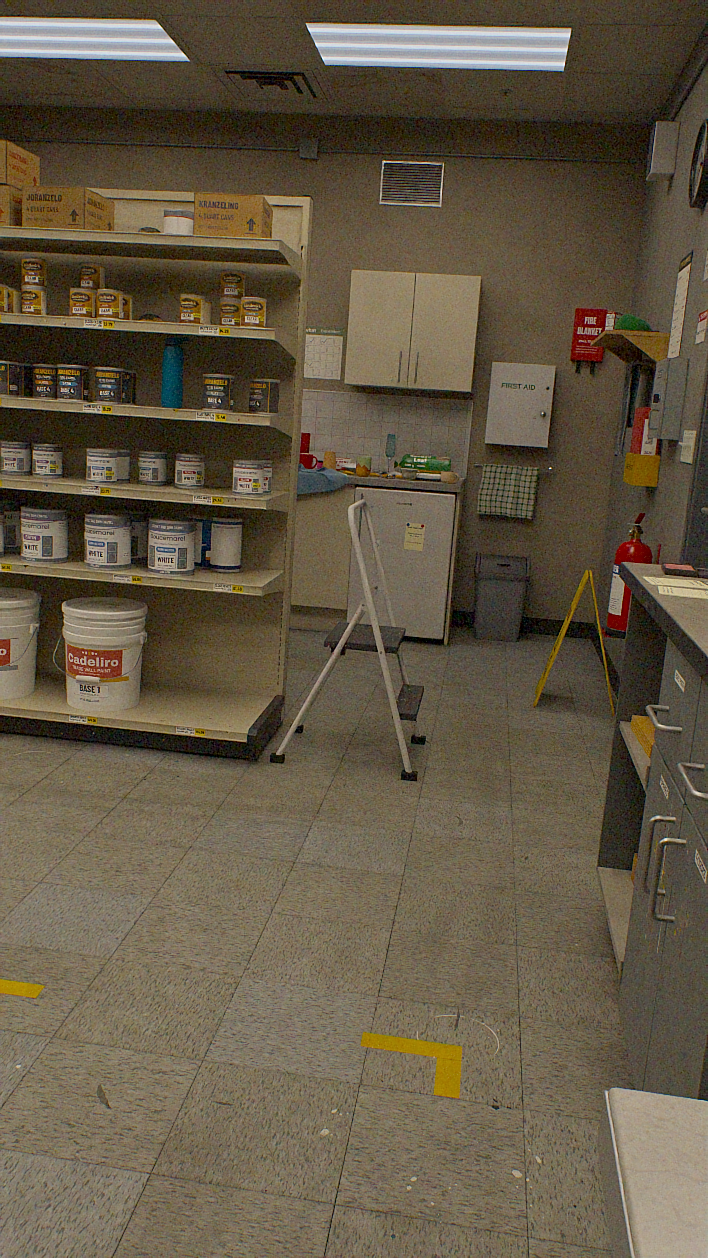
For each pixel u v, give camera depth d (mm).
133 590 4043
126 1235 1535
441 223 5831
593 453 5960
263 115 5854
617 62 4685
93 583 4061
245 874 2749
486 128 5700
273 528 3913
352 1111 1843
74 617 3627
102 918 2464
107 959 2286
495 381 5813
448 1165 1726
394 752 3834
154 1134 1751
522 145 5690
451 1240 1568
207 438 3881
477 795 3450
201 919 2492
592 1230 1607
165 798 3237
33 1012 2072
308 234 3670
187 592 4012
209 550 3756
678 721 1721
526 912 2643
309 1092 1886
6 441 3712
